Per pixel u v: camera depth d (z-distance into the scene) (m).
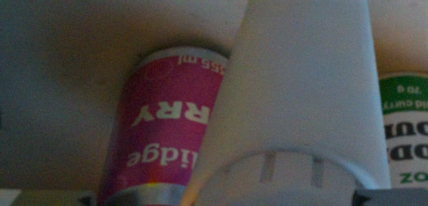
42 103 0.510
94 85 0.500
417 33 0.466
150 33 0.478
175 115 0.427
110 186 0.407
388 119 0.448
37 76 0.499
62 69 0.495
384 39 0.470
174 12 0.469
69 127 0.519
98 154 0.529
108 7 0.470
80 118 0.514
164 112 0.429
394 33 0.467
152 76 0.453
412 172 0.411
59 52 0.489
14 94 0.508
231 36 0.475
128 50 0.485
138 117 0.433
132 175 0.402
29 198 0.124
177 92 0.439
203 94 0.441
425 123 0.441
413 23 0.463
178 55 0.461
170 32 0.476
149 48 0.483
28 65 0.495
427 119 0.443
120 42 0.482
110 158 0.426
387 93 0.466
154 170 0.400
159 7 0.468
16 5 0.473
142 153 0.411
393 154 0.424
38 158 0.535
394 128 0.440
